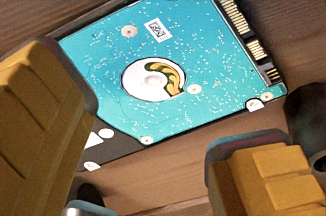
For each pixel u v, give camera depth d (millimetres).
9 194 72
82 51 166
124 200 256
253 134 119
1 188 71
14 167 76
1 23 164
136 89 182
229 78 178
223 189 108
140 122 196
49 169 84
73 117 98
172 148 221
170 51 167
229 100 187
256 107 190
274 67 180
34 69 92
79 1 159
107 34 161
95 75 175
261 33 171
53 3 159
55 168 87
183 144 219
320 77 188
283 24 168
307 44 175
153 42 164
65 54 104
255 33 167
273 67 180
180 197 255
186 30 160
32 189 78
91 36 161
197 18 156
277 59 180
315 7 162
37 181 80
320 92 187
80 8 161
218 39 163
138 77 177
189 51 167
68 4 159
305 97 188
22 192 75
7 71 88
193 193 252
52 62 98
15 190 73
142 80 178
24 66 89
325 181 248
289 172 109
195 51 167
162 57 169
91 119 105
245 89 182
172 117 194
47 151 86
